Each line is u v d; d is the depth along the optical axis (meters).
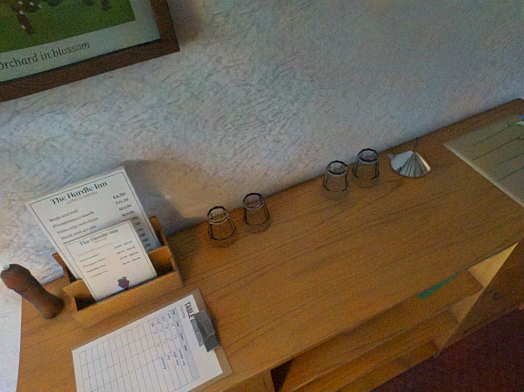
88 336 0.866
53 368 0.822
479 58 1.113
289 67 0.854
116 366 0.809
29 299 0.840
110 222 0.849
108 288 0.866
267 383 0.851
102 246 0.824
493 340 1.616
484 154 1.146
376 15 0.861
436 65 1.055
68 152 0.769
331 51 0.874
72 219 0.811
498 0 0.992
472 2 0.958
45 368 0.824
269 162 1.035
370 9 0.843
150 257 0.886
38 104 0.681
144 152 0.847
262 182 1.079
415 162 1.106
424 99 1.133
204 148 0.908
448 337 1.422
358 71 0.948
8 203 0.789
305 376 1.006
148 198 0.942
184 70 0.756
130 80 0.723
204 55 0.753
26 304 0.940
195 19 0.699
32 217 0.838
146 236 0.903
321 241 0.987
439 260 0.917
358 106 1.033
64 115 0.715
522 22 1.089
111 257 0.841
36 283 0.838
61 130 0.732
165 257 0.909
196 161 0.926
